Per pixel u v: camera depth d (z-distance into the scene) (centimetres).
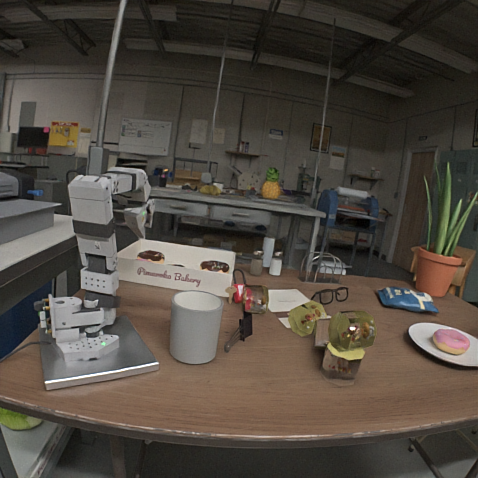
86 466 85.7
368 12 295.4
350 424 35.0
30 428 66.8
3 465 41.9
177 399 36.8
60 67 480.4
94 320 41.3
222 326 59.3
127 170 48.6
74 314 39.3
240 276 92.5
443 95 379.2
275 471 97.5
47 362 36.1
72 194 36.8
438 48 283.7
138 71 495.3
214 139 530.5
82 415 30.5
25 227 57.6
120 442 44.5
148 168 533.4
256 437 32.1
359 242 548.9
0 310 46.9
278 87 518.0
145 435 31.1
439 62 347.5
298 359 50.4
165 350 47.9
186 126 522.7
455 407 37.7
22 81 478.2
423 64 383.2
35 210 59.3
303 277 98.6
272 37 408.3
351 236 546.6
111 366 38.8
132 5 303.4
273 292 82.1
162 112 514.5
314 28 364.9
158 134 520.9
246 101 520.1
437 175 93.7
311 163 550.4
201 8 343.4
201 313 43.2
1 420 63.7
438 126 393.8
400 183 494.1
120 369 38.5
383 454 106.2
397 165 506.5
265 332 59.1
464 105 336.2
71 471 81.8
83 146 514.0
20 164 339.1
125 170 48.7
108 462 89.9
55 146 509.4
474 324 71.9
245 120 527.2
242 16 357.6
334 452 108.1
